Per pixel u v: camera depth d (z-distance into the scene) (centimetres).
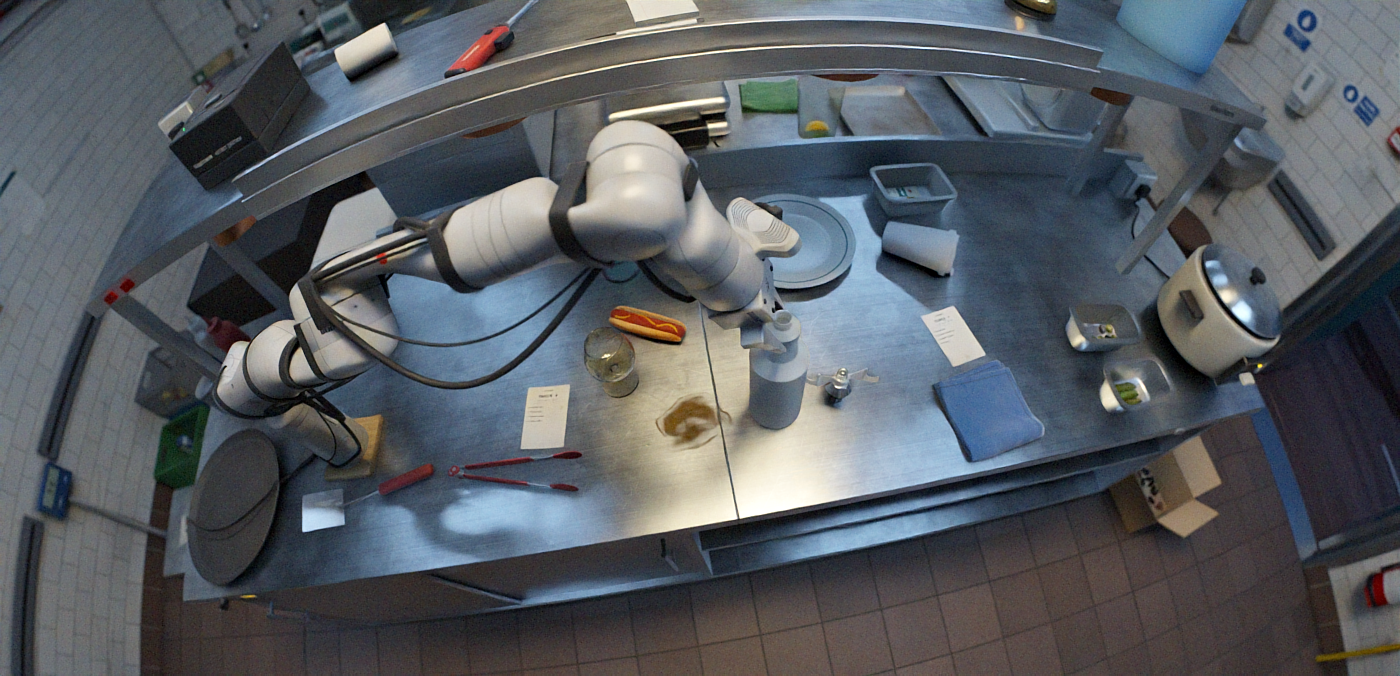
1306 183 123.1
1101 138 91.4
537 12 50.6
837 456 84.1
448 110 41.8
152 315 51.5
